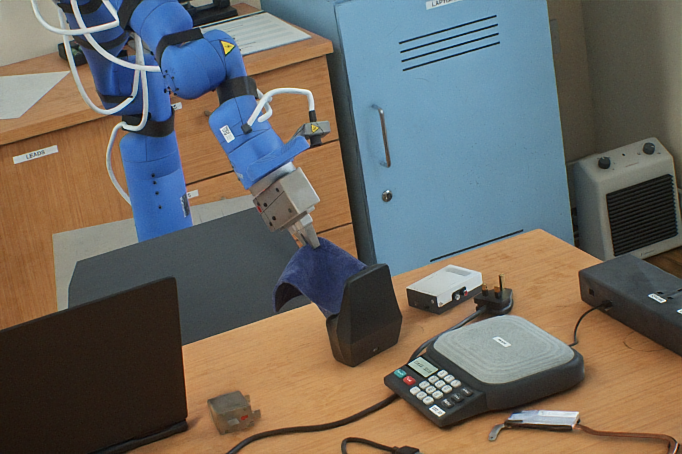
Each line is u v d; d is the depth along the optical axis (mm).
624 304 2521
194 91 2536
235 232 2953
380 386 2480
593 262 2749
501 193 4325
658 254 4598
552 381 2366
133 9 2591
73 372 2309
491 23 4199
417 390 2401
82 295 2859
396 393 2436
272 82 3976
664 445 2226
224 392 2533
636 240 4545
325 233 4123
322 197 4097
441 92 4190
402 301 2721
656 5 4511
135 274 2894
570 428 2286
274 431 2395
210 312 2937
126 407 2378
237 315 2953
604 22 4747
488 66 4224
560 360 2378
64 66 4122
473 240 4325
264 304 2969
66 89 3953
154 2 2584
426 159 4218
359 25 4062
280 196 2522
